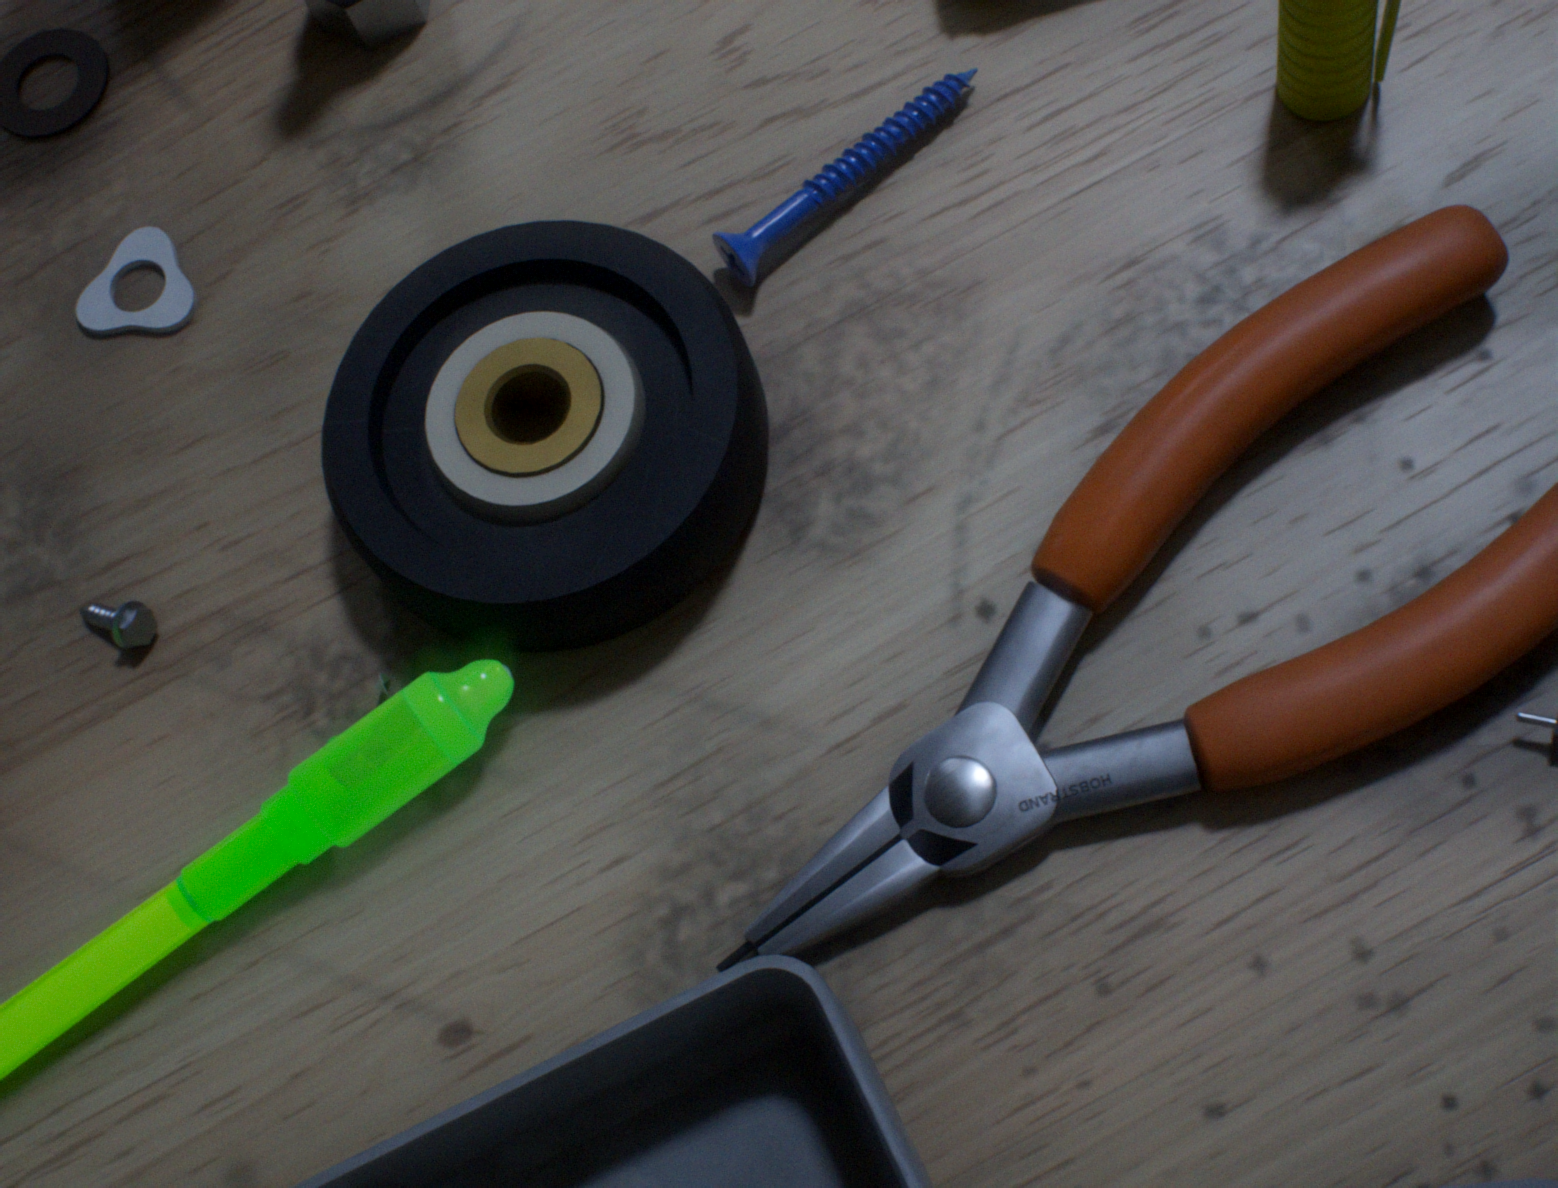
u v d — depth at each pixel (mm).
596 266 399
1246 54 415
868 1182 352
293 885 390
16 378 439
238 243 441
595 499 387
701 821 381
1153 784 361
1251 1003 354
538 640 388
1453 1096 343
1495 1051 345
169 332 436
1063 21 425
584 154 434
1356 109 407
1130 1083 353
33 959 394
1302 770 359
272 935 388
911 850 365
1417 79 407
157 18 465
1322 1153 344
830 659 387
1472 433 381
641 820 383
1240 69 414
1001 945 364
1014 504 392
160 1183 375
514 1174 362
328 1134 373
